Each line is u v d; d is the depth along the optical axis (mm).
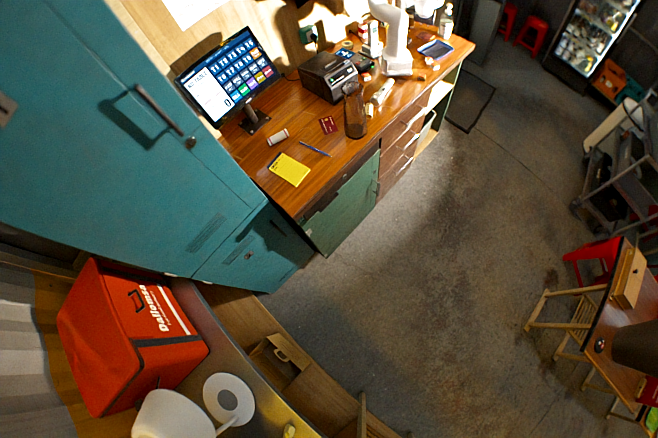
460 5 1458
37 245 587
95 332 431
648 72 829
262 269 1134
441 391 1190
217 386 625
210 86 658
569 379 950
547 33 1722
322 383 1137
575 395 883
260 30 740
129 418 533
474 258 1426
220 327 708
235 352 672
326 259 1613
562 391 936
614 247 804
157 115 346
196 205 566
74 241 336
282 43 851
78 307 466
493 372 1149
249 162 866
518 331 1196
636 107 693
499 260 1381
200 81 632
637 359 325
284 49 881
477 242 1454
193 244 646
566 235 1298
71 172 271
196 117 412
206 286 1432
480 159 1637
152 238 512
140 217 449
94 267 494
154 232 507
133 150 350
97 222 364
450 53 906
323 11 844
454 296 1378
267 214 850
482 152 1652
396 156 1200
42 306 536
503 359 1161
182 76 592
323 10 840
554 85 1739
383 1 682
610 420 658
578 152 1461
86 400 370
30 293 500
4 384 230
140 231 470
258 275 1146
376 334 1399
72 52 172
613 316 520
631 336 394
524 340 1163
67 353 426
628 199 769
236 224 750
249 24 691
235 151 898
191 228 603
